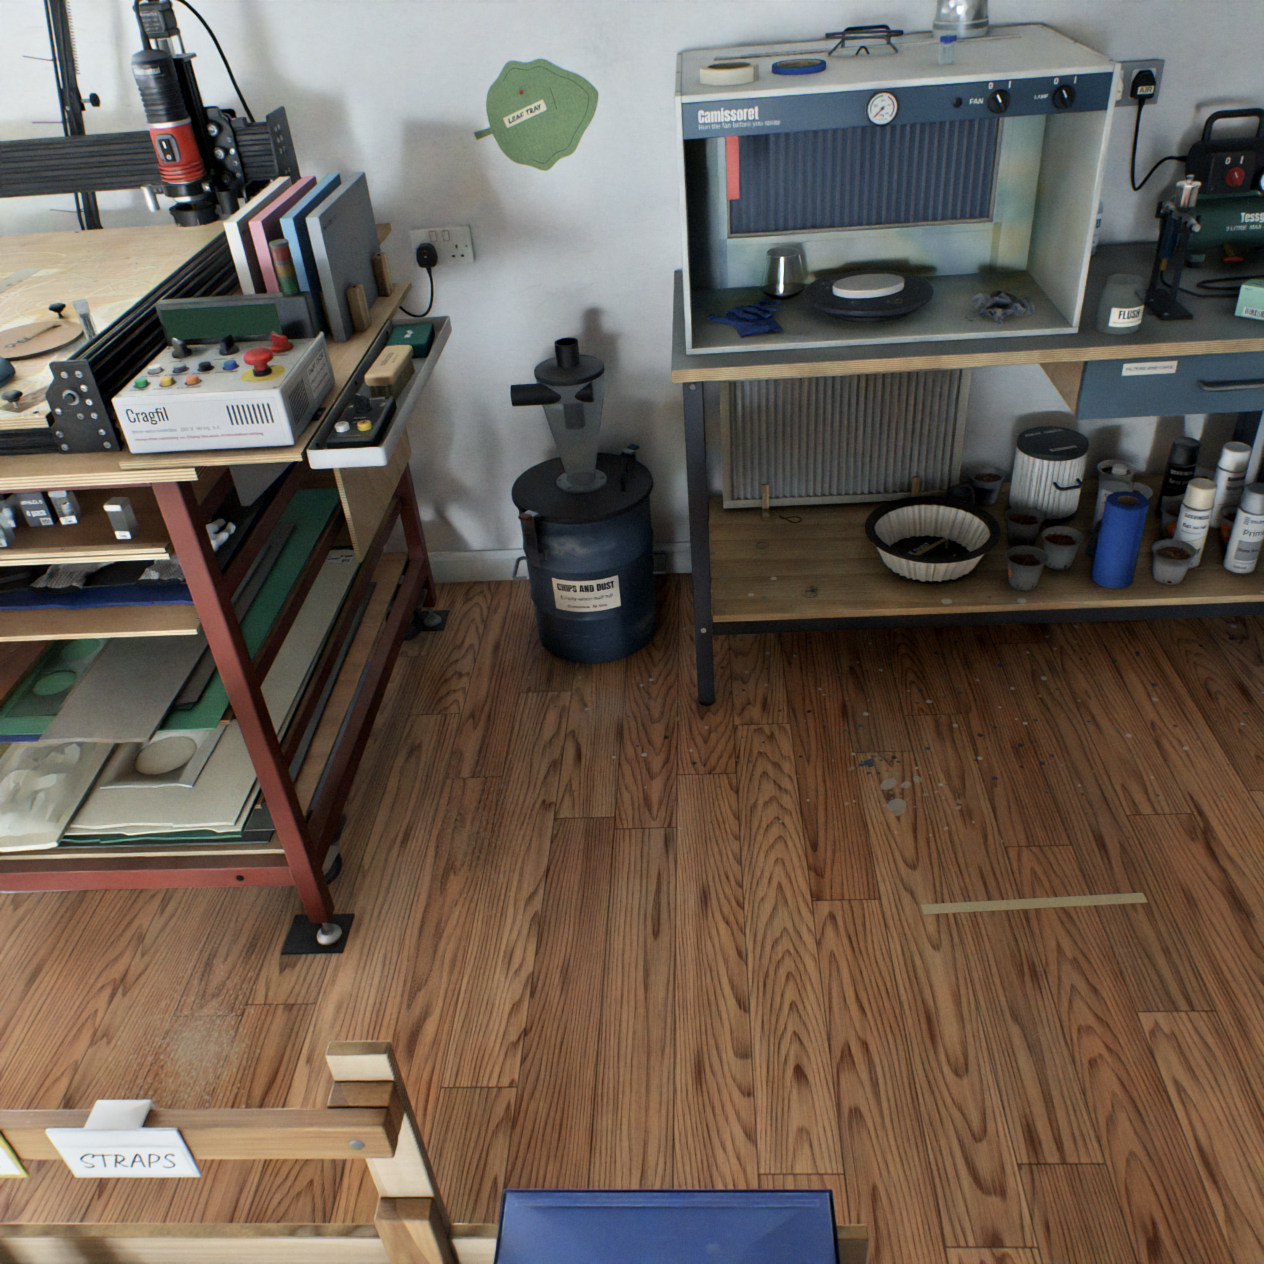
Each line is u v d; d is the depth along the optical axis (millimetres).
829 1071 1845
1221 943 1996
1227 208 2340
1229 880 2111
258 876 2039
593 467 2762
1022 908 2092
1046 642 2764
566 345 2481
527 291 2719
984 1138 1732
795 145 2325
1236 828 2217
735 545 2753
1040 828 2256
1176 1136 1712
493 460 2989
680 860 2256
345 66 2444
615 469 2747
